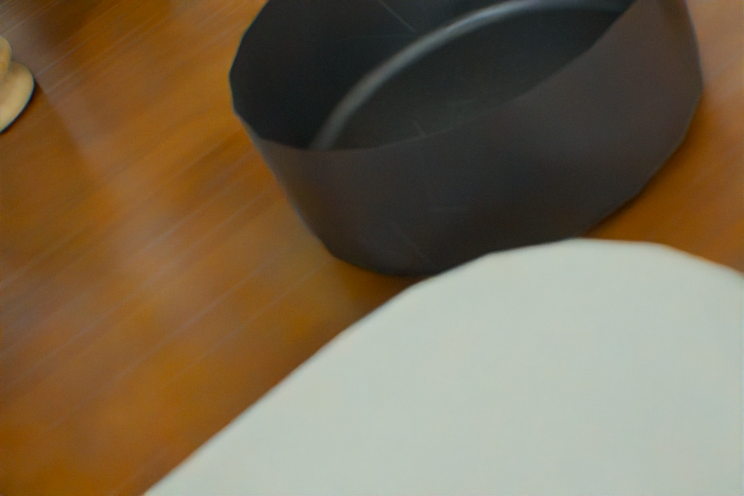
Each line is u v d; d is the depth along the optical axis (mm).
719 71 122
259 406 88
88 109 171
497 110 101
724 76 122
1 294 146
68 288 141
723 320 76
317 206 115
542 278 85
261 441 85
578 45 133
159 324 130
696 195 111
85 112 170
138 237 143
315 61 137
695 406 73
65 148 165
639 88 107
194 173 148
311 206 116
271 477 82
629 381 76
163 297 133
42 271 146
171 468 114
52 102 177
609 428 74
